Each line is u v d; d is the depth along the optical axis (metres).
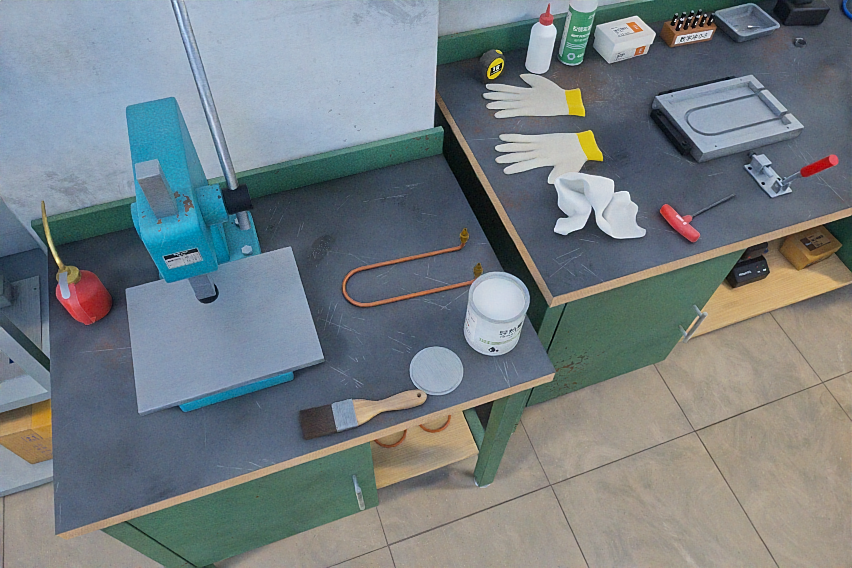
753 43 1.643
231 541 1.397
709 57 1.602
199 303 1.153
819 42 1.656
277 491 1.238
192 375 1.071
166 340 1.108
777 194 1.328
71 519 0.979
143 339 1.108
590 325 1.421
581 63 1.572
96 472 1.022
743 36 1.614
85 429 1.063
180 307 1.147
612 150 1.397
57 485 1.008
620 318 1.450
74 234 1.274
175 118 0.982
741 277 1.945
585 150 1.382
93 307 1.152
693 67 1.576
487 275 1.124
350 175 1.414
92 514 0.984
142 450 1.045
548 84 1.502
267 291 1.172
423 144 1.416
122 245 1.286
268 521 1.372
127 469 1.026
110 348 1.152
